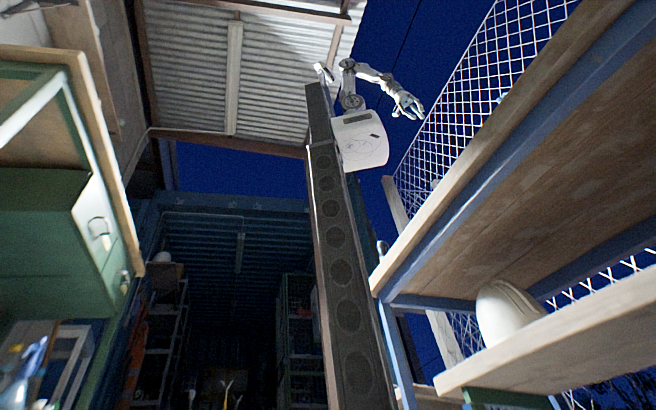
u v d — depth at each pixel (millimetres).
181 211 4204
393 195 2802
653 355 726
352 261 748
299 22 2380
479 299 978
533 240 1081
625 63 641
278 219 4334
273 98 2858
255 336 7356
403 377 1168
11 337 1520
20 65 797
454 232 1062
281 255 4966
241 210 3934
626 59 587
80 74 841
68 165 1077
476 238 1084
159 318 4151
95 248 1103
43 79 761
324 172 972
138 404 3401
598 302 635
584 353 743
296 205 4044
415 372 3124
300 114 2944
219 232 4514
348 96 1293
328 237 809
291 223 4370
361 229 2808
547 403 968
